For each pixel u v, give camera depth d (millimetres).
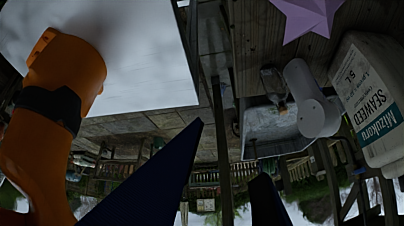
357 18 158
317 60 254
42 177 108
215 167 5094
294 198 4067
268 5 173
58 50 159
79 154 3765
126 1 155
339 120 183
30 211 93
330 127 182
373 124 146
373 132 146
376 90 135
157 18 184
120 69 259
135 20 182
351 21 165
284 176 1249
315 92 207
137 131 2535
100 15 164
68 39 172
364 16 148
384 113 123
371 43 142
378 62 126
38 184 99
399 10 100
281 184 1223
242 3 173
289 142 964
